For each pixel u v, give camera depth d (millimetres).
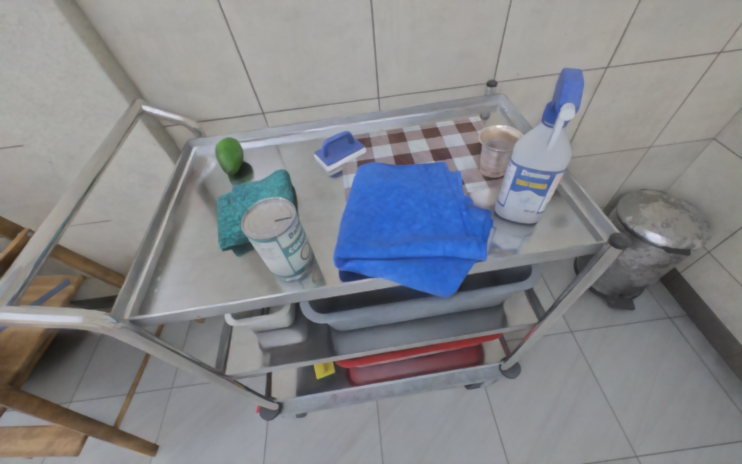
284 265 460
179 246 553
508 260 462
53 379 1262
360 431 1063
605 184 1166
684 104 924
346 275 487
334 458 1021
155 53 667
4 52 585
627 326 1213
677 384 1076
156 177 843
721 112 963
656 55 796
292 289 479
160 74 700
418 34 696
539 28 714
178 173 670
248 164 689
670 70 834
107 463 1064
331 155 655
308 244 488
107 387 1225
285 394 960
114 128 594
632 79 842
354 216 515
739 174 987
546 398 1081
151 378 1233
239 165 662
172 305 478
